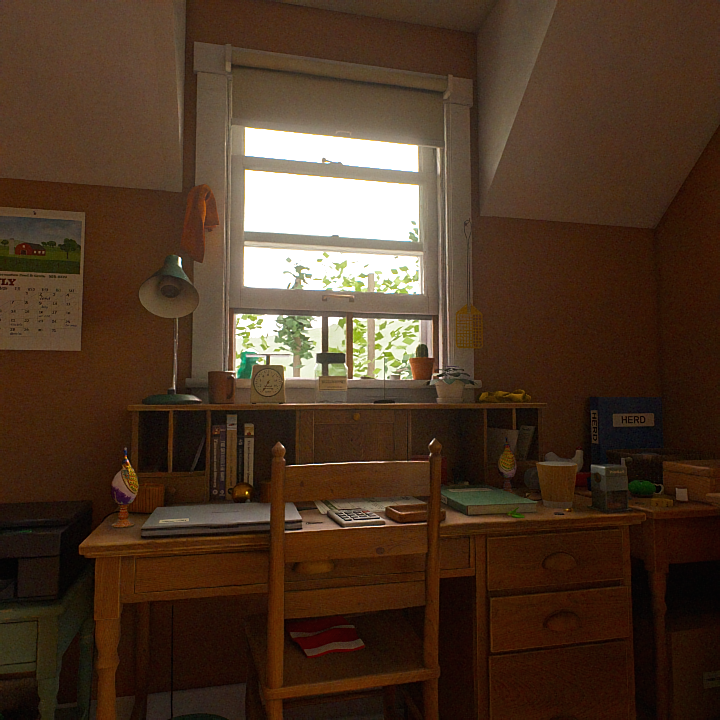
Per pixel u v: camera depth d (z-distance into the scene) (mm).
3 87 1543
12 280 1694
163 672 1724
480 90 2084
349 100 1949
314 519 1341
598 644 1384
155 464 1729
